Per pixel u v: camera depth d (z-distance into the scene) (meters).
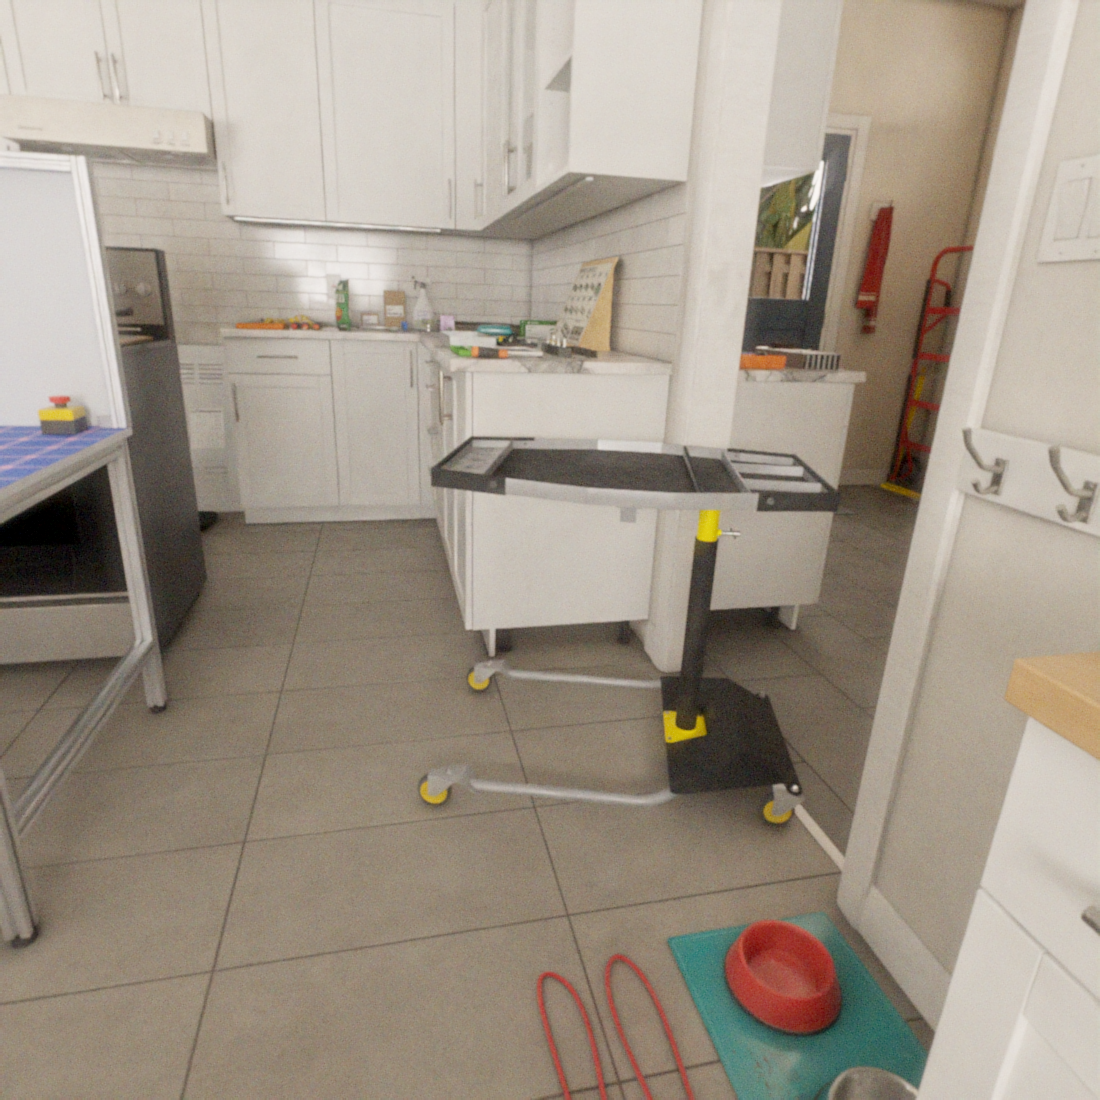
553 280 3.416
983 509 1.011
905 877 1.196
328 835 1.490
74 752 1.387
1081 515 0.840
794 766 1.776
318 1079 1.025
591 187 2.091
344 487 3.453
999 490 0.957
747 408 2.225
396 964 1.207
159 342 2.234
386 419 3.402
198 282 3.559
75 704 1.924
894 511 4.151
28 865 1.384
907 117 4.074
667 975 1.206
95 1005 1.119
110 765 1.683
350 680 2.096
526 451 1.754
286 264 3.619
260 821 1.522
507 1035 1.097
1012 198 0.928
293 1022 1.104
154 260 2.267
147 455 2.082
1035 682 0.453
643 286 2.264
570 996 1.163
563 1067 1.054
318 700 1.987
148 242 3.458
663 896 1.368
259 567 2.936
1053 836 0.470
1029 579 0.943
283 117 3.149
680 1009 1.148
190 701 1.958
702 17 1.801
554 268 3.388
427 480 3.533
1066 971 0.469
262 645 2.288
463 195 3.401
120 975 1.169
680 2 1.786
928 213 4.287
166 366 2.300
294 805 1.574
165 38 2.970
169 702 1.949
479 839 1.495
